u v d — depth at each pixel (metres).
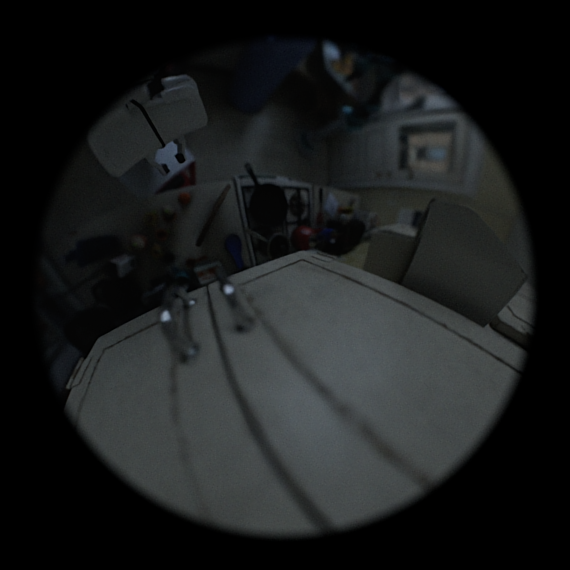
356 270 0.176
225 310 0.127
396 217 1.290
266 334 0.098
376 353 0.071
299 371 0.071
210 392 0.059
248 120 0.768
